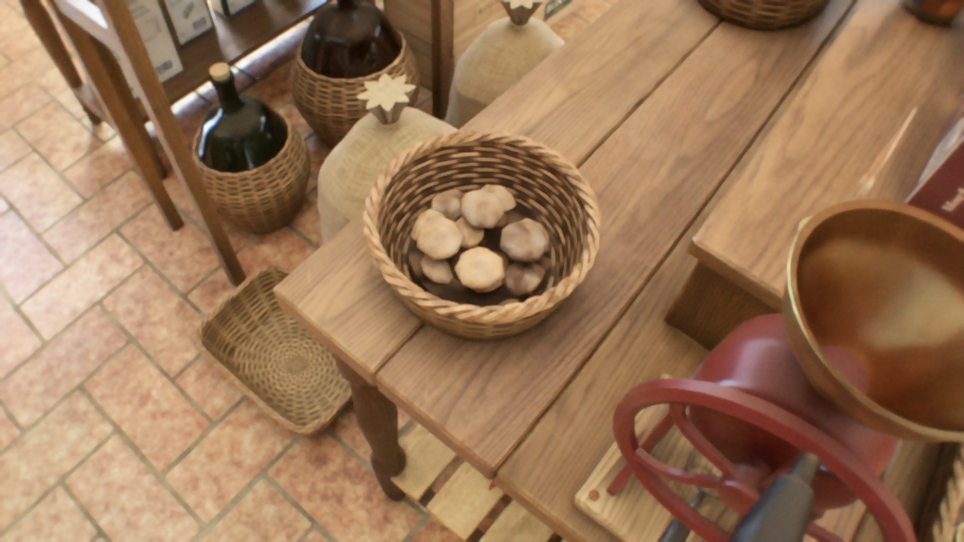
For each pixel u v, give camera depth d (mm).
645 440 437
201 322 1314
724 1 808
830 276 297
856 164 505
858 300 302
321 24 1446
